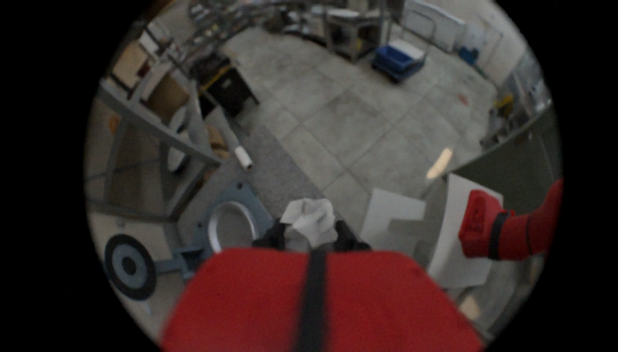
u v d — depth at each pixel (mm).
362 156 1329
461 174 891
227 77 1132
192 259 313
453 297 671
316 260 55
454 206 317
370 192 1236
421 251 1025
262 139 448
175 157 415
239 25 2721
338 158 1352
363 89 1540
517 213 381
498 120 957
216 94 1181
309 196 382
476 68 1476
